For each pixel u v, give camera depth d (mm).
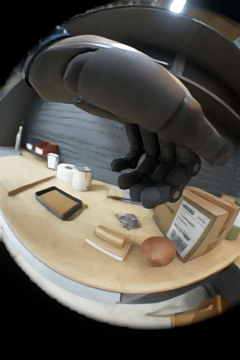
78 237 135
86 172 348
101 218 242
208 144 57
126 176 114
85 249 115
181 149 90
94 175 533
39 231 73
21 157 225
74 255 85
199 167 102
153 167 134
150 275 99
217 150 62
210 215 142
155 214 323
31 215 86
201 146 58
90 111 90
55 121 437
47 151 365
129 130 134
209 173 669
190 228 170
